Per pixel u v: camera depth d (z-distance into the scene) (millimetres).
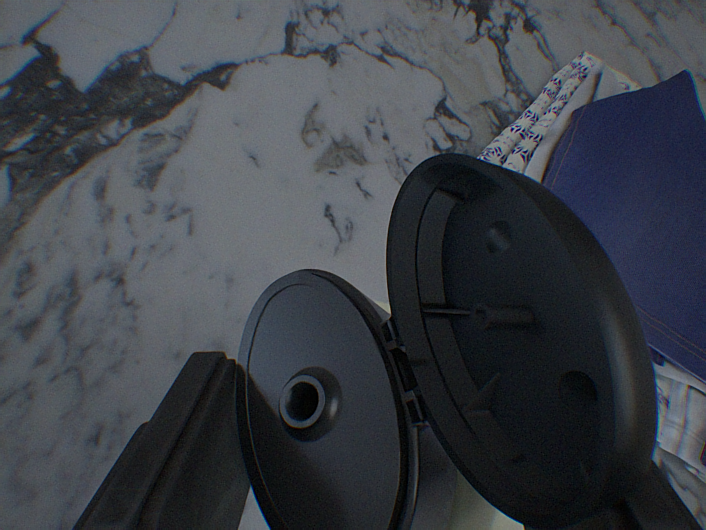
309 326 85
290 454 78
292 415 78
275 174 316
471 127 388
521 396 71
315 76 368
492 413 75
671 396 309
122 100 312
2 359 226
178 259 271
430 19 443
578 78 429
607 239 344
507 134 379
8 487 204
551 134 362
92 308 247
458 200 82
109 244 265
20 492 205
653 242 363
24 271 247
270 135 330
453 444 68
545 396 68
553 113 387
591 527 60
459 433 71
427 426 76
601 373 51
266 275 281
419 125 373
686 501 284
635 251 353
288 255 291
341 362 80
